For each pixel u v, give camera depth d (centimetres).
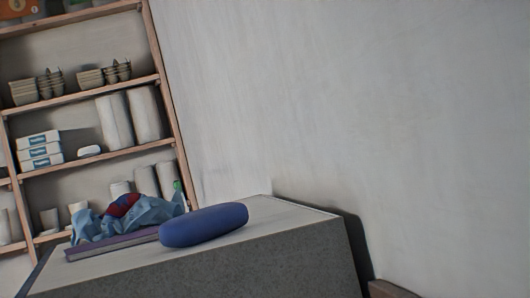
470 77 100.5
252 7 216.3
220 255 160.6
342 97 155.7
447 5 101.9
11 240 524.2
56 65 540.8
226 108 305.1
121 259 178.0
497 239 104.0
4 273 538.1
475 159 104.7
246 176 297.1
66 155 541.2
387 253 151.5
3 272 538.0
